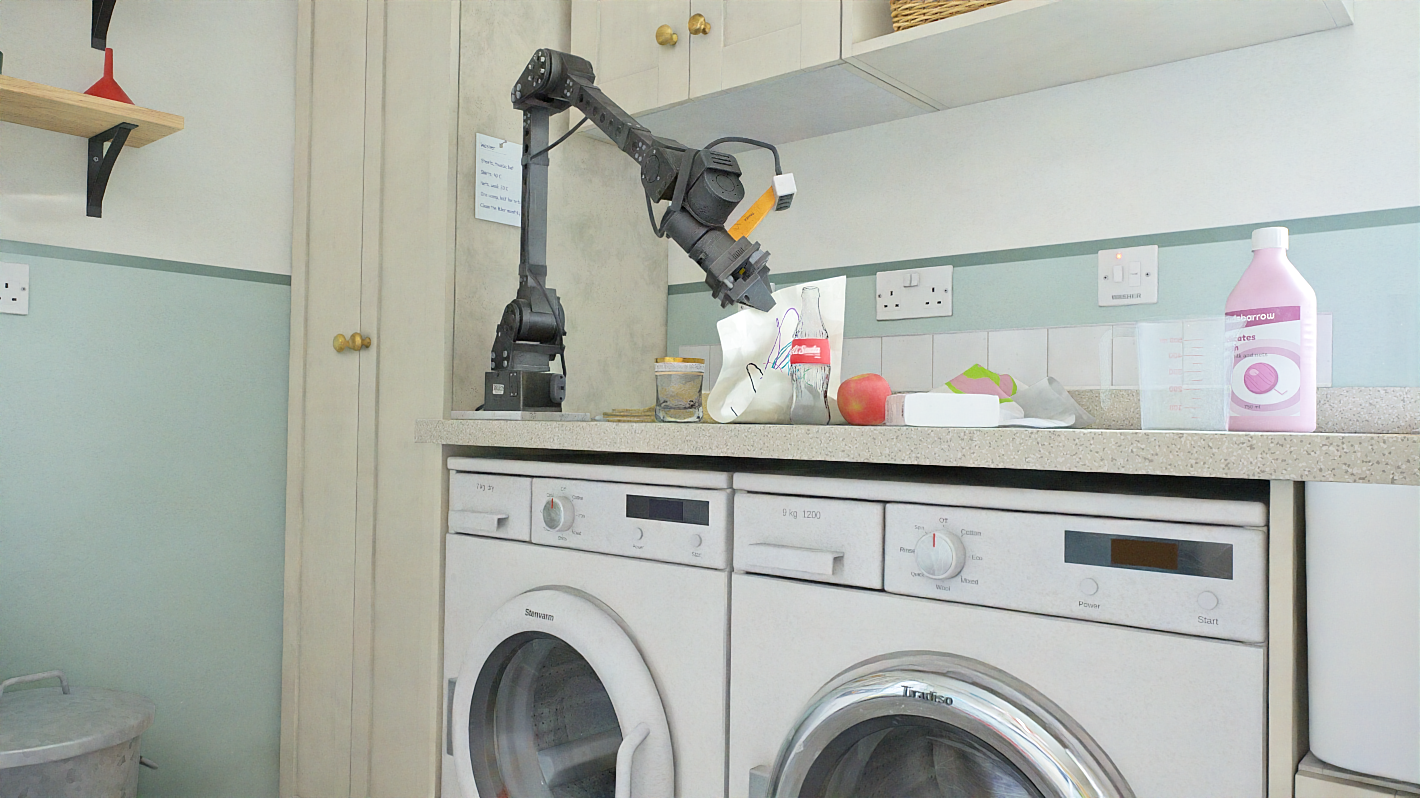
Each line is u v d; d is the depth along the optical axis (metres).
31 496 1.708
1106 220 1.528
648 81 1.733
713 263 1.231
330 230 1.963
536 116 1.637
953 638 1.054
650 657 1.349
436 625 1.640
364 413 1.851
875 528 1.114
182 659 1.894
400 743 1.763
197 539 1.915
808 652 1.173
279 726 2.037
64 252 1.746
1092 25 1.339
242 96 1.982
